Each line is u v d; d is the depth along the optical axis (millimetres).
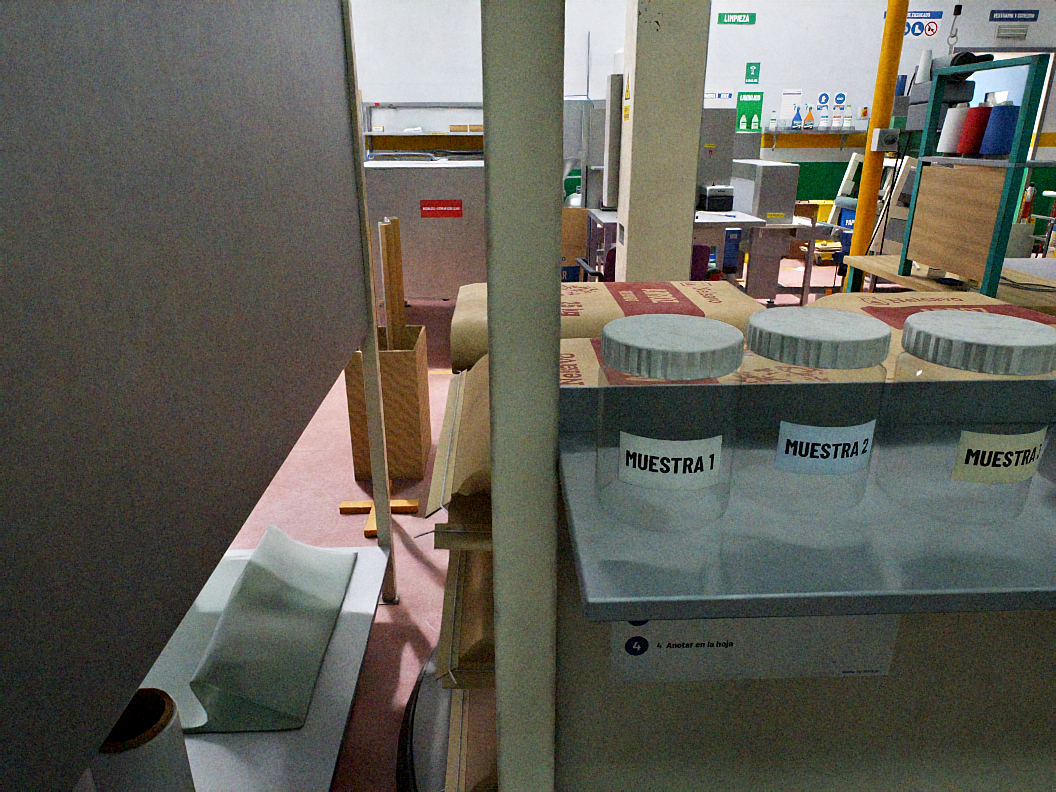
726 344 311
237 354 924
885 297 1560
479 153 5344
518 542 428
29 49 522
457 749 1169
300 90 1240
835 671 526
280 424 1099
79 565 573
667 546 325
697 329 335
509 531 426
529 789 497
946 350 324
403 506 2630
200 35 824
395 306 2762
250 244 979
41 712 524
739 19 7313
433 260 4169
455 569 1204
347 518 2604
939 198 2245
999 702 543
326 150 1422
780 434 339
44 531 530
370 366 1881
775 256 5001
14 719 495
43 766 525
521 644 454
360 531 2519
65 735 552
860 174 7893
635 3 2152
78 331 577
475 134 7187
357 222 1722
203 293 821
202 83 828
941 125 2435
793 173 4743
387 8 7166
